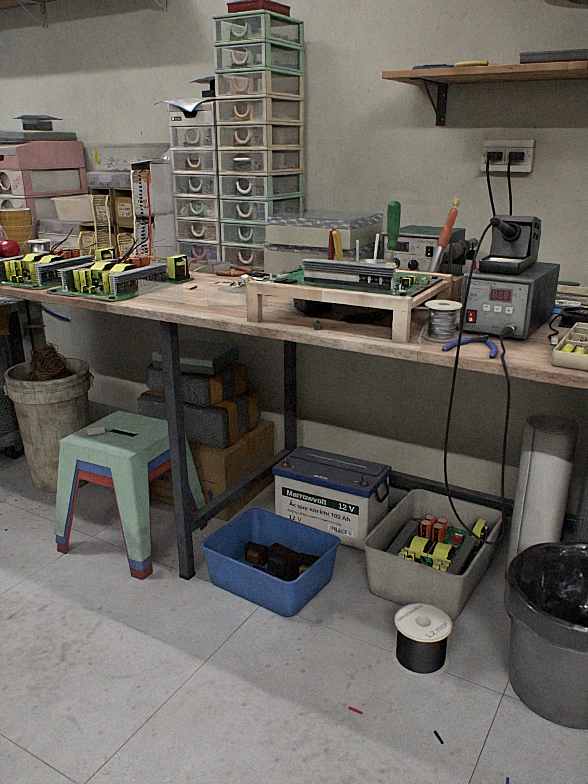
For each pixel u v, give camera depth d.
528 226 1.204
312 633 1.558
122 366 2.527
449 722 1.314
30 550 1.878
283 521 1.814
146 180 1.816
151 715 1.333
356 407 2.054
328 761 1.231
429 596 1.586
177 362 1.548
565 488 1.590
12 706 1.352
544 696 1.295
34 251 1.945
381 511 1.930
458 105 1.629
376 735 1.286
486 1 1.525
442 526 1.772
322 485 1.860
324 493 1.870
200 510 1.774
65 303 1.519
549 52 1.312
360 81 1.732
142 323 2.403
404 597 1.631
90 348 2.587
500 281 1.147
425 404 1.931
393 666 1.458
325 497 1.873
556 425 1.601
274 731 1.295
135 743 1.268
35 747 1.258
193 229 1.898
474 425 1.874
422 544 1.698
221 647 1.515
